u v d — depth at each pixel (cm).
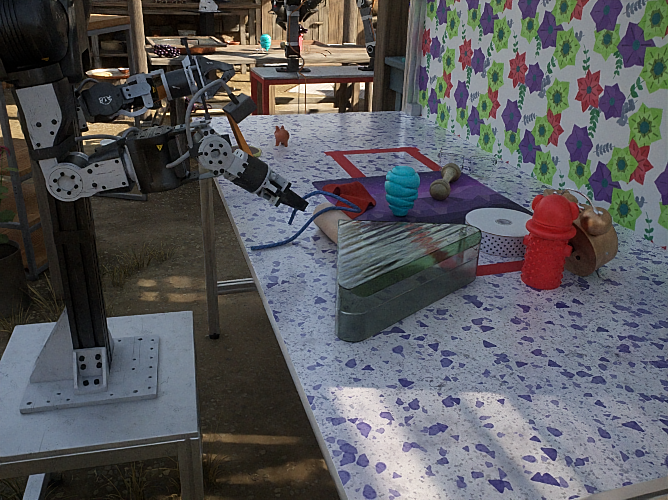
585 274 102.7
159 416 118.3
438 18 193.3
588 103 132.3
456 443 66.8
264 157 160.3
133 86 125.0
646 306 96.0
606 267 108.2
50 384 124.2
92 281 118.4
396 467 63.3
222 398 197.4
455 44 184.6
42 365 123.3
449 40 187.9
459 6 180.3
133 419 117.3
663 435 69.2
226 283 222.3
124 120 520.3
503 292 98.4
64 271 116.3
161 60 347.4
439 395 74.2
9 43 83.6
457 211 129.8
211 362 214.7
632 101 120.5
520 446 66.8
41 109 88.9
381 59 256.4
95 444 111.0
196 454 117.2
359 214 125.7
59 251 114.4
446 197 134.1
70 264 116.0
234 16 732.4
